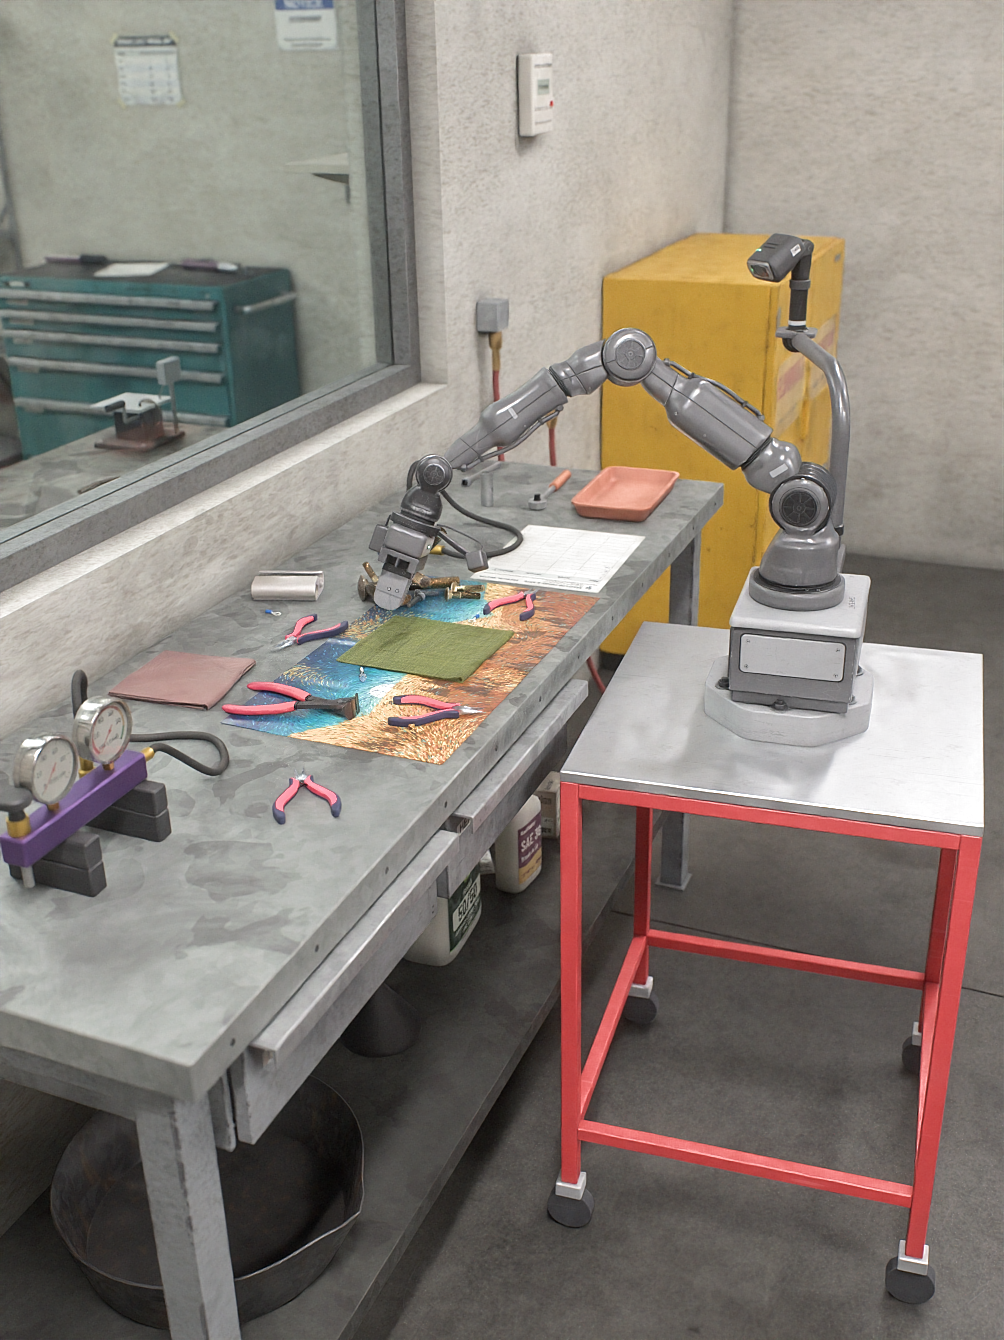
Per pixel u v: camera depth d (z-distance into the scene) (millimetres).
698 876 3076
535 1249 2143
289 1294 1723
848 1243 2141
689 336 3588
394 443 2670
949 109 4272
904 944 2832
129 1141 1940
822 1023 2614
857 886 3027
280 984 1329
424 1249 2148
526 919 2474
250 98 5165
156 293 5081
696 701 2033
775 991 2703
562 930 1954
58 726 1801
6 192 5717
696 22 4062
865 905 2961
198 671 1926
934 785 1794
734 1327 2007
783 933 2876
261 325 5219
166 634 2074
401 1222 1849
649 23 3682
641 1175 2277
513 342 3140
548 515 2543
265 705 1811
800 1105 2417
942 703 2009
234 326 5058
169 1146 1281
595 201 3498
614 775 1836
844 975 2445
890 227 4470
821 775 1824
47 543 1893
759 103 4479
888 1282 2032
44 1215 1873
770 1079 2478
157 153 5407
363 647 2002
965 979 2725
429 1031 2202
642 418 3725
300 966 1361
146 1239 1824
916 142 4344
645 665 2151
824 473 1864
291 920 1394
